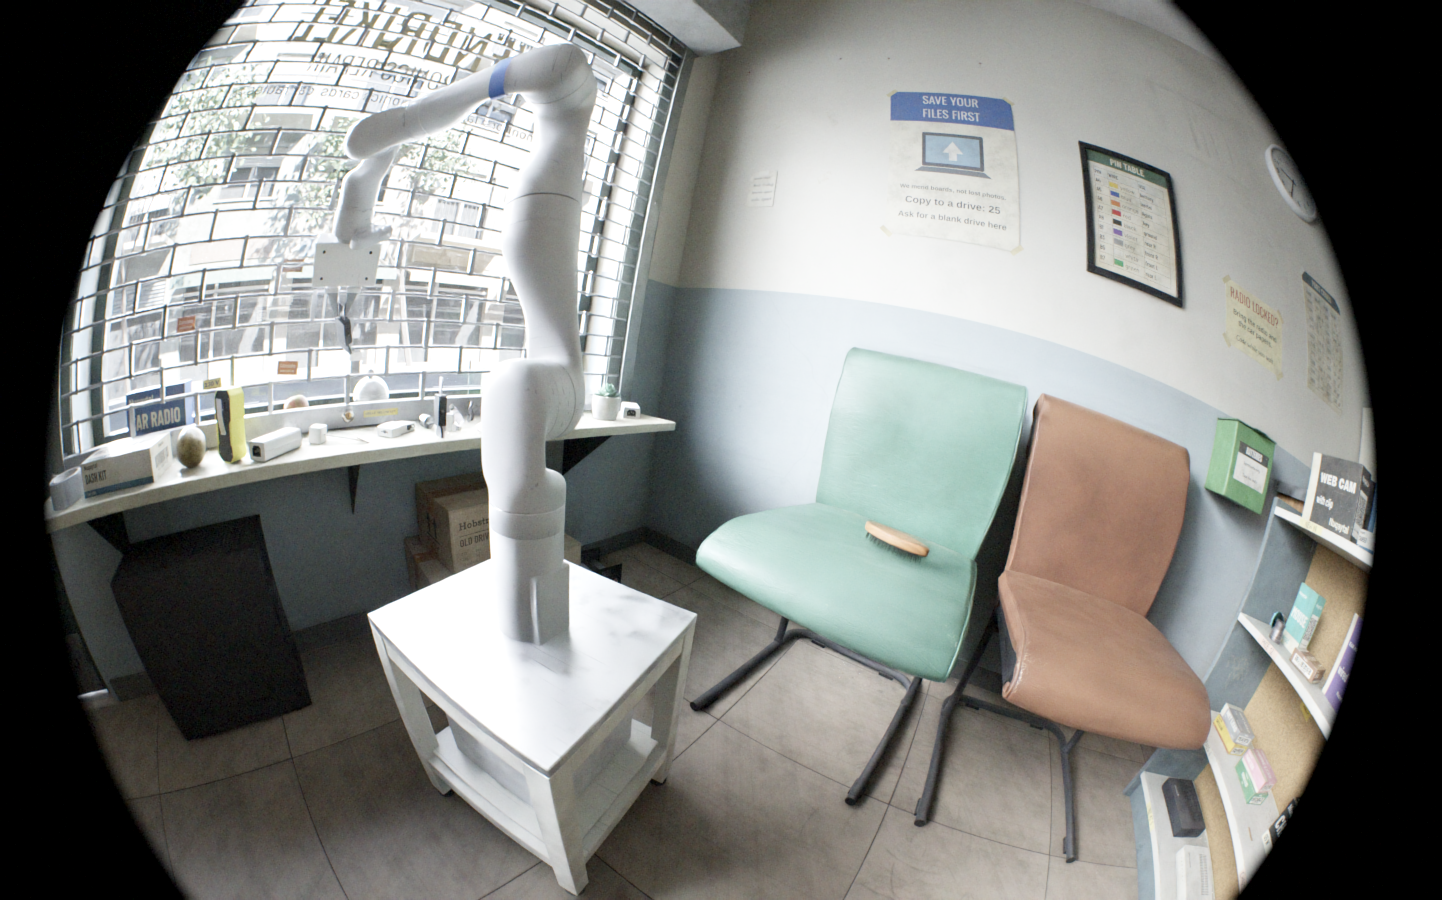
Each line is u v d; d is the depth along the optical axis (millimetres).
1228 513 516
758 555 732
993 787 676
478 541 870
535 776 316
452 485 923
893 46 819
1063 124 602
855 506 1052
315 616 719
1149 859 249
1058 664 449
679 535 1692
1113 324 711
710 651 1164
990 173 813
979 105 747
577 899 421
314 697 583
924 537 942
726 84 1221
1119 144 501
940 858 517
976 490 864
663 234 1374
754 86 1160
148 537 270
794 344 1298
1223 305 429
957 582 689
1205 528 579
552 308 416
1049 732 823
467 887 373
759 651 1194
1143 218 545
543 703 381
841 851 566
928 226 974
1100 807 504
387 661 423
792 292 1269
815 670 1131
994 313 925
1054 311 817
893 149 963
